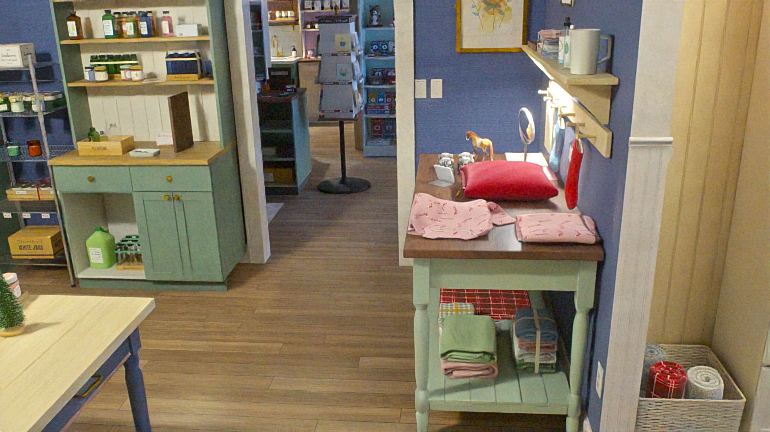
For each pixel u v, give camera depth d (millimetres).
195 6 4015
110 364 2102
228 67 4135
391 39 7343
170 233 3993
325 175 6736
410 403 2972
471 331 2905
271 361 3342
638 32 1952
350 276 4324
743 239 2559
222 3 4008
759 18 2418
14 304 2042
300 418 2885
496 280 2461
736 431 2476
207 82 3952
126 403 3015
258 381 3170
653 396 2542
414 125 4163
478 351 2751
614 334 2261
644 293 2201
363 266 4477
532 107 4055
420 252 2400
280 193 6112
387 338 3538
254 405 2984
